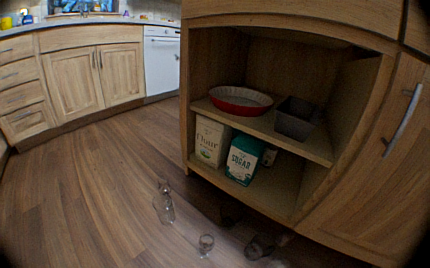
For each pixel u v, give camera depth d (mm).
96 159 726
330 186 264
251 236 450
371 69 180
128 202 533
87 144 832
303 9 177
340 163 237
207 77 567
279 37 549
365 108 177
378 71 141
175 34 1386
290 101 513
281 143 344
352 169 206
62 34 590
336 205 244
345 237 239
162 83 1530
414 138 104
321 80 573
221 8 271
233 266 349
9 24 265
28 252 171
